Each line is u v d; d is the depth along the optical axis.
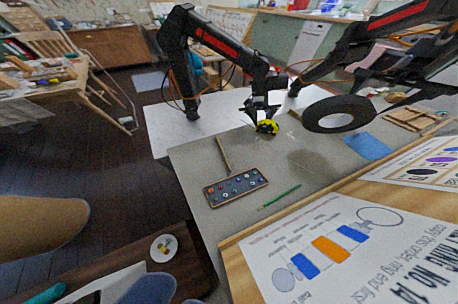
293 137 0.517
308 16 1.844
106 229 0.916
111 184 1.130
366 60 1.537
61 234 0.809
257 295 0.181
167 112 0.693
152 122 0.642
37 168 1.249
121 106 1.817
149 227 0.919
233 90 0.831
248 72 0.387
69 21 2.106
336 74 1.934
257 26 2.666
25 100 0.801
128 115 1.762
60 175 1.196
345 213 0.270
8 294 0.725
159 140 0.563
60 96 0.916
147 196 1.058
